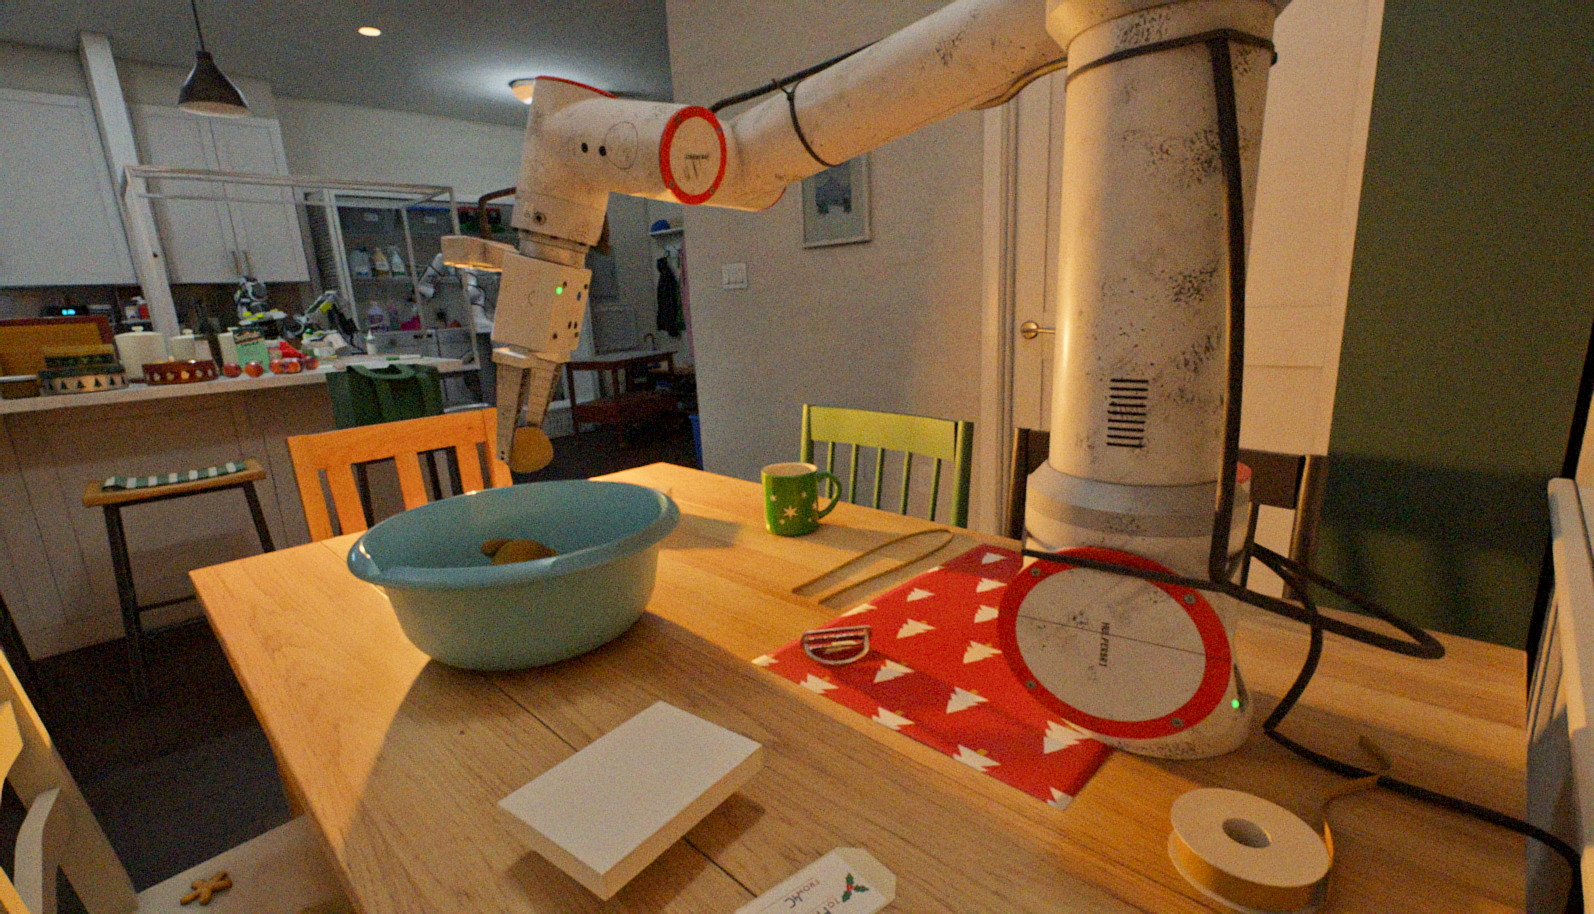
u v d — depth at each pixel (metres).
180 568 2.557
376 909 0.412
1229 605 0.382
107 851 0.744
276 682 0.677
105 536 2.407
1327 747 0.514
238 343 2.590
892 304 2.604
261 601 0.875
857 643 0.688
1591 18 0.883
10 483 2.232
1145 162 0.338
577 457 5.072
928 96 0.540
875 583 0.843
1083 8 0.340
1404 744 0.513
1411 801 0.458
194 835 1.487
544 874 0.432
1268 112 1.776
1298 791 0.472
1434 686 0.583
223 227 4.413
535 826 0.410
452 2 3.505
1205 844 0.402
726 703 0.606
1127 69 0.334
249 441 2.646
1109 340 0.364
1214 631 0.353
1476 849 0.418
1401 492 1.104
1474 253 0.996
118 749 1.805
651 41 4.149
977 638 0.697
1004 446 2.427
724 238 3.168
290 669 0.701
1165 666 0.370
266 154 4.520
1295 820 0.417
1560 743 0.703
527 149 0.623
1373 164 1.051
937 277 2.450
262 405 2.654
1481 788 0.467
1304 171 1.749
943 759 0.520
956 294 2.411
